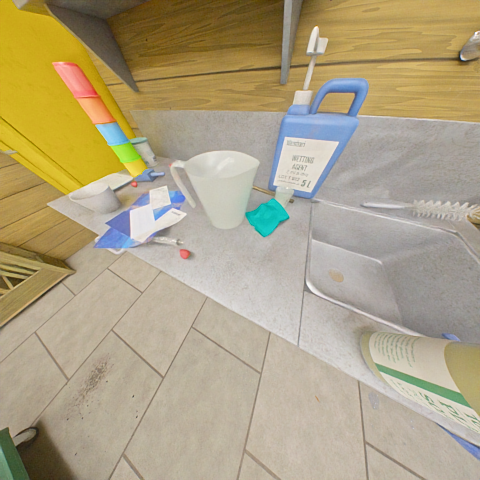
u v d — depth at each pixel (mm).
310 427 604
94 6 315
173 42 360
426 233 350
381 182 395
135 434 603
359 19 228
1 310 856
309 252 295
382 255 475
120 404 665
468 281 273
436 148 295
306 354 776
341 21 237
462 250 297
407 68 244
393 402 642
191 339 839
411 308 357
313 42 167
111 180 529
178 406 658
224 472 536
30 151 473
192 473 536
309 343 189
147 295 1027
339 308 218
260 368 743
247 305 225
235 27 295
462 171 303
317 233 534
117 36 400
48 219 1091
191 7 298
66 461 556
